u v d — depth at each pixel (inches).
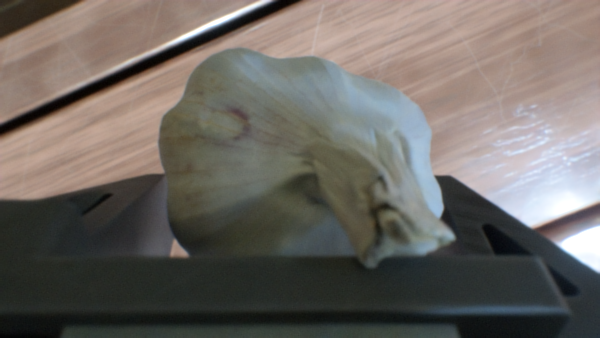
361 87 3.30
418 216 1.97
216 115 3.07
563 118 7.11
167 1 6.68
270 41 6.81
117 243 2.81
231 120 3.05
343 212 2.22
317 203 2.97
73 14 6.70
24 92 6.94
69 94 7.22
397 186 2.16
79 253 2.28
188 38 6.86
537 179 7.32
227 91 3.19
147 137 7.10
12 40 6.77
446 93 7.01
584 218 7.63
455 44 6.85
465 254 3.39
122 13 6.71
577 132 7.16
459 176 7.29
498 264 1.99
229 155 2.98
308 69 3.31
